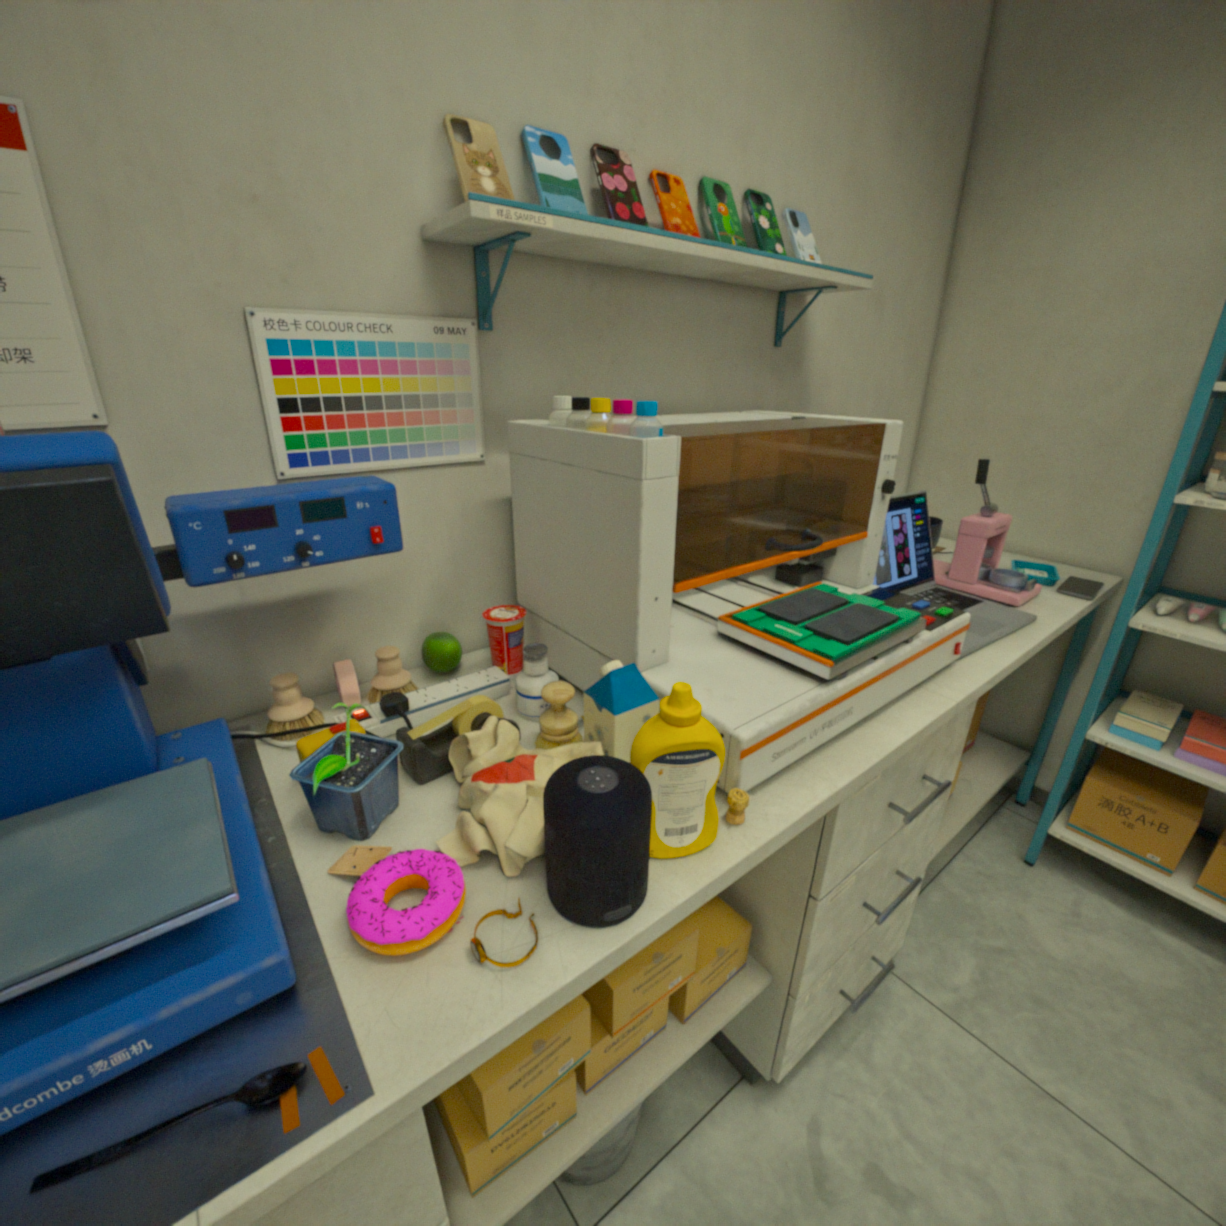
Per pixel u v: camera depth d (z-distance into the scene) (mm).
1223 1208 864
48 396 604
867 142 1265
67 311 592
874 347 1520
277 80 641
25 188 545
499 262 861
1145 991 1207
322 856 594
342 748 647
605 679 688
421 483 893
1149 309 1314
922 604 987
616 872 496
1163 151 1230
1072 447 1497
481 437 924
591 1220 874
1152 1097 1018
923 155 1402
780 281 1109
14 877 418
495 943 505
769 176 1125
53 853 441
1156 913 1391
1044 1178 914
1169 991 1205
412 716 805
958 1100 1026
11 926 380
